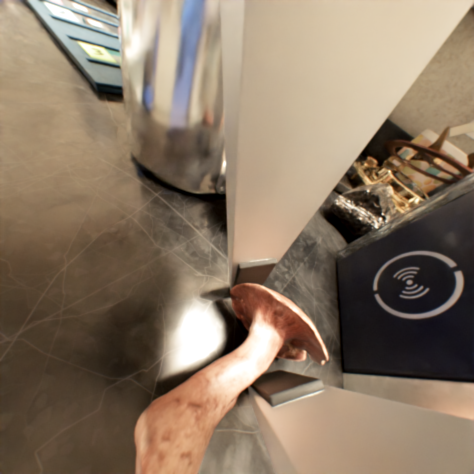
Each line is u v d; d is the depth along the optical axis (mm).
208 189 106
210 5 50
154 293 70
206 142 81
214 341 69
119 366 55
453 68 298
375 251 103
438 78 312
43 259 62
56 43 145
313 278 111
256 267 56
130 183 96
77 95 119
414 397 58
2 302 53
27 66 115
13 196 69
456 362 54
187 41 56
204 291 79
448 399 52
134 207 88
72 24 167
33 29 143
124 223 82
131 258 74
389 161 248
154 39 59
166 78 65
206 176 98
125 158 104
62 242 67
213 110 71
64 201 76
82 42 156
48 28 148
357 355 81
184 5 51
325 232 148
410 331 68
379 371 71
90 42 158
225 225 106
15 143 82
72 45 141
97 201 82
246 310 65
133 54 66
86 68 130
